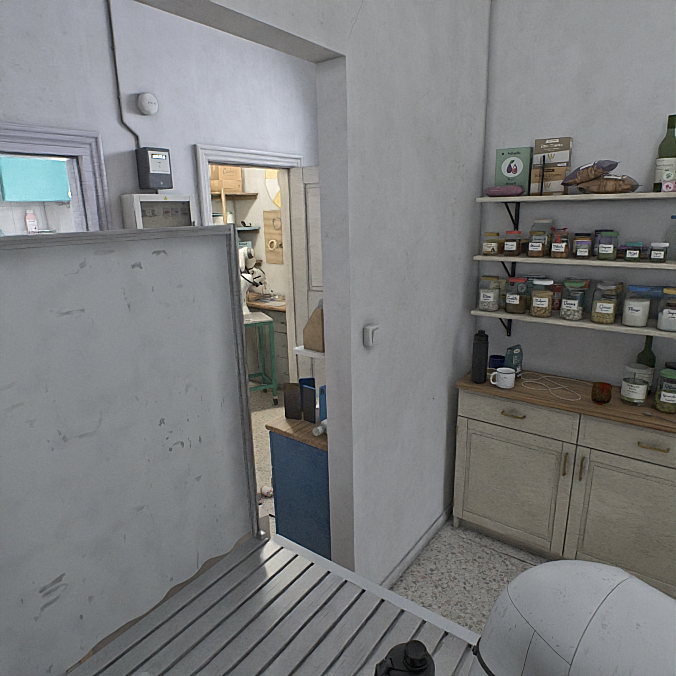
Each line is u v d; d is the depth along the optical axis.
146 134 2.398
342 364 1.685
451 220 2.156
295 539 2.091
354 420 1.727
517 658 0.391
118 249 0.865
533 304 2.151
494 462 2.307
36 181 2.955
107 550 0.930
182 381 1.027
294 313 3.566
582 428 2.014
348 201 1.518
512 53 2.182
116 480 0.922
